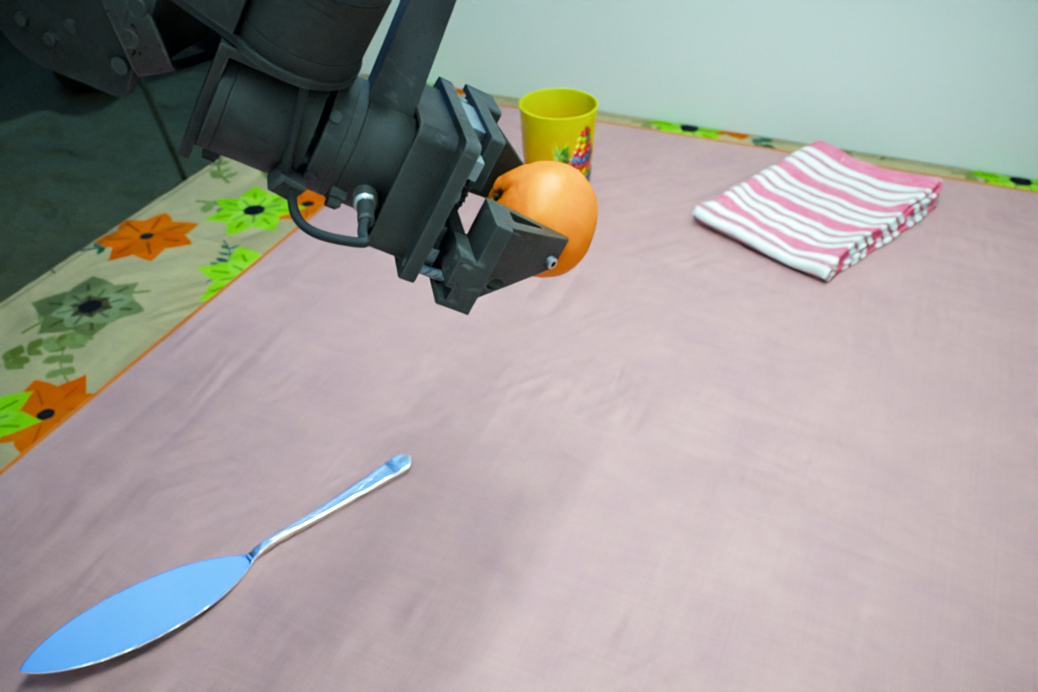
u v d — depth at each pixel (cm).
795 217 101.7
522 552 67.2
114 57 40.2
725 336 87.1
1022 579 64.8
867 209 103.0
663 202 107.3
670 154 116.9
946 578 64.9
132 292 94.2
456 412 79.2
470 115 46.2
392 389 81.6
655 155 116.8
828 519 69.3
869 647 60.6
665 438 76.3
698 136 120.9
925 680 58.7
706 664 59.8
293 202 42.0
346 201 44.5
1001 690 58.1
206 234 103.0
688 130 122.6
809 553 66.8
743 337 87.0
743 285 93.7
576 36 123.2
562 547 67.5
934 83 109.2
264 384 82.4
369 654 60.7
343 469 74.0
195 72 345.7
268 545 67.1
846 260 95.3
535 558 66.7
